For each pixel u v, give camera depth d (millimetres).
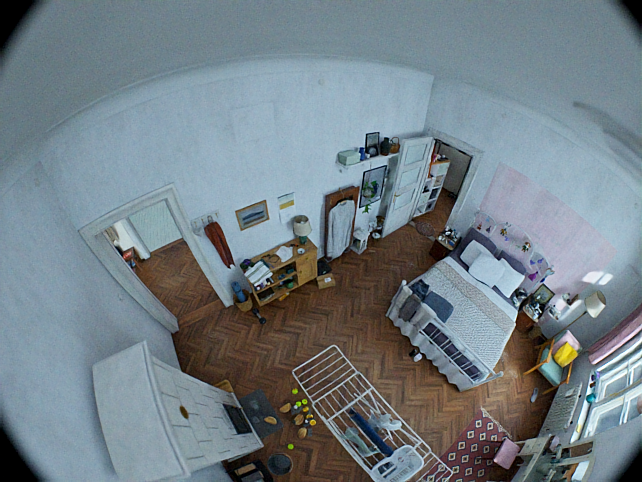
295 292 3485
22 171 443
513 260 2855
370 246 4292
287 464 1650
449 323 2501
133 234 3331
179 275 3566
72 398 446
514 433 1579
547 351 2099
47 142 651
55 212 891
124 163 1315
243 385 2358
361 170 3258
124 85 805
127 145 1255
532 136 2019
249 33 461
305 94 2010
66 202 1029
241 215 2446
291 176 2575
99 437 446
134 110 1137
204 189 1991
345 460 1723
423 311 2394
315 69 1868
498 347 2163
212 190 2055
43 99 138
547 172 2027
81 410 458
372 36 548
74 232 1158
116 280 1739
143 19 133
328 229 3334
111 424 527
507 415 1827
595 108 227
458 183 5666
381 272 3830
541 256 2443
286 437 1918
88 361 788
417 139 3192
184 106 1406
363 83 2296
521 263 2770
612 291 1349
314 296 3445
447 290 2902
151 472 423
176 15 172
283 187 2602
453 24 238
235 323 3014
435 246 3931
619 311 1198
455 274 3117
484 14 146
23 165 445
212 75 1374
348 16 324
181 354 2529
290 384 2433
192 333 2802
